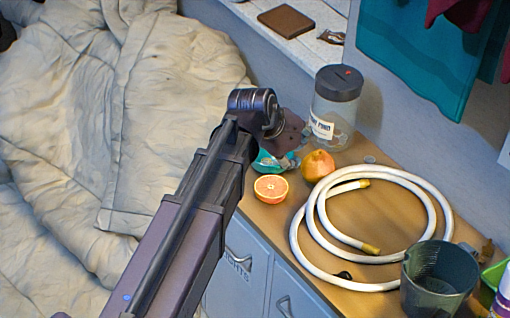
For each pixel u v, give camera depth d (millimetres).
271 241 1799
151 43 2166
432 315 1627
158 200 2083
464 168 1817
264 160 1945
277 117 1552
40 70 2330
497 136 1702
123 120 2163
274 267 1862
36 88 2336
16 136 2318
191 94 2124
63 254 2365
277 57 2227
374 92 1961
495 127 1697
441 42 1560
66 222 2280
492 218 1808
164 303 1175
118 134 2178
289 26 2118
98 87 2299
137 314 1158
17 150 2321
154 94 2112
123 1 2373
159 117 2093
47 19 2333
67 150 2371
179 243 1243
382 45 1693
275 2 2219
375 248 1765
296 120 1623
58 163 2371
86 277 2315
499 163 1717
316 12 2193
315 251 1781
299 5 2212
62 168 2379
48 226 2334
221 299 2169
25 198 2376
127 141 2141
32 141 2319
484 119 1713
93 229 2249
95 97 2303
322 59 2071
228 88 2205
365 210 1861
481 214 1831
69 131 2372
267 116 1492
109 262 2228
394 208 1867
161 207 1294
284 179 1870
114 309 1166
